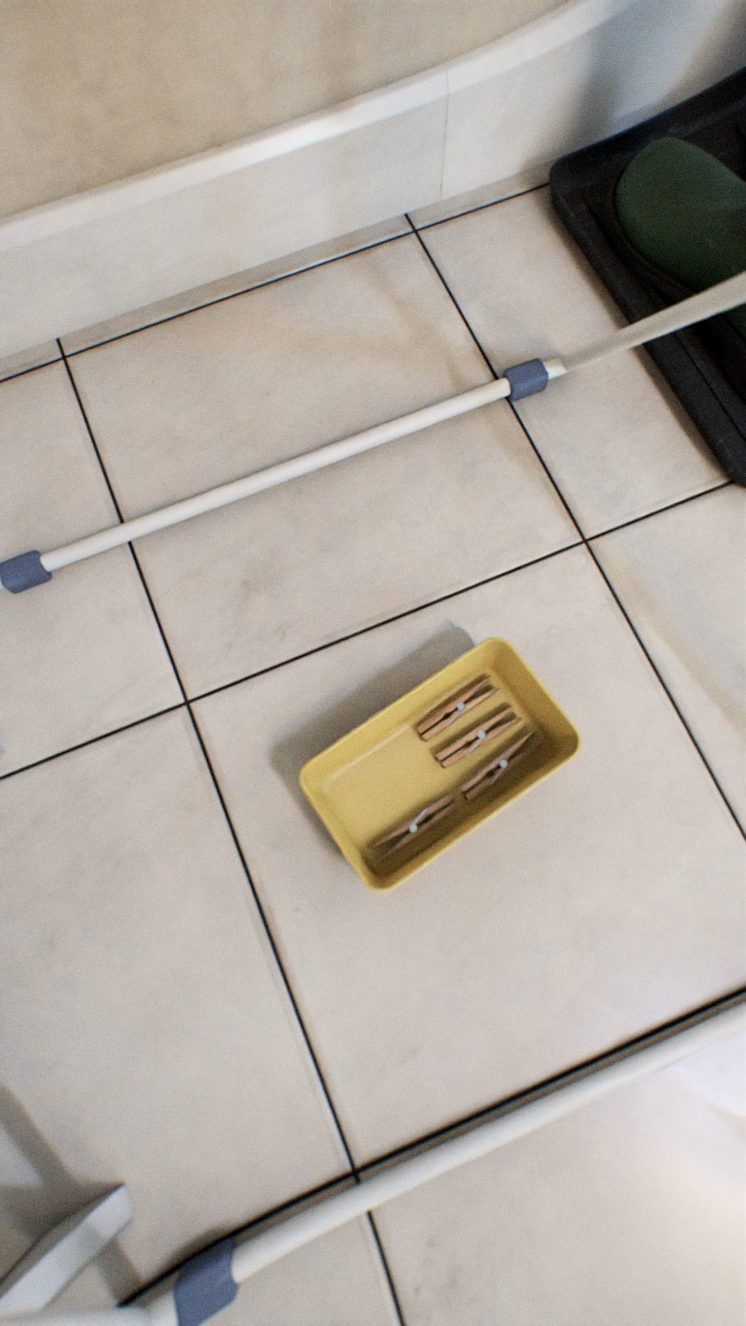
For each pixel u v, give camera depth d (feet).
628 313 2.155
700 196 2.053
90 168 1.881
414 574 2.019
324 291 2.274
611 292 2.198
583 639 1.956
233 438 2.145
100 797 1.882
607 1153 1.642
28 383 2.215
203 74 1.793
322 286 2.279
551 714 1.775
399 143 2.102
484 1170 1.640
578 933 1.765
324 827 1.846
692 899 1.778
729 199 2.012
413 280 2.276
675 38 2.213
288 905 1.800
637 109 2.350
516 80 2.080
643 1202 1.619
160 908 1.806
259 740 1.908
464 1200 1.626
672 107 2.302
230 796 1.873
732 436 2.081
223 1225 1.628
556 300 2.241
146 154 1.902
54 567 2.006
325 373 2.195
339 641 1.978
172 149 1.916
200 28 1.720
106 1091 1.702
